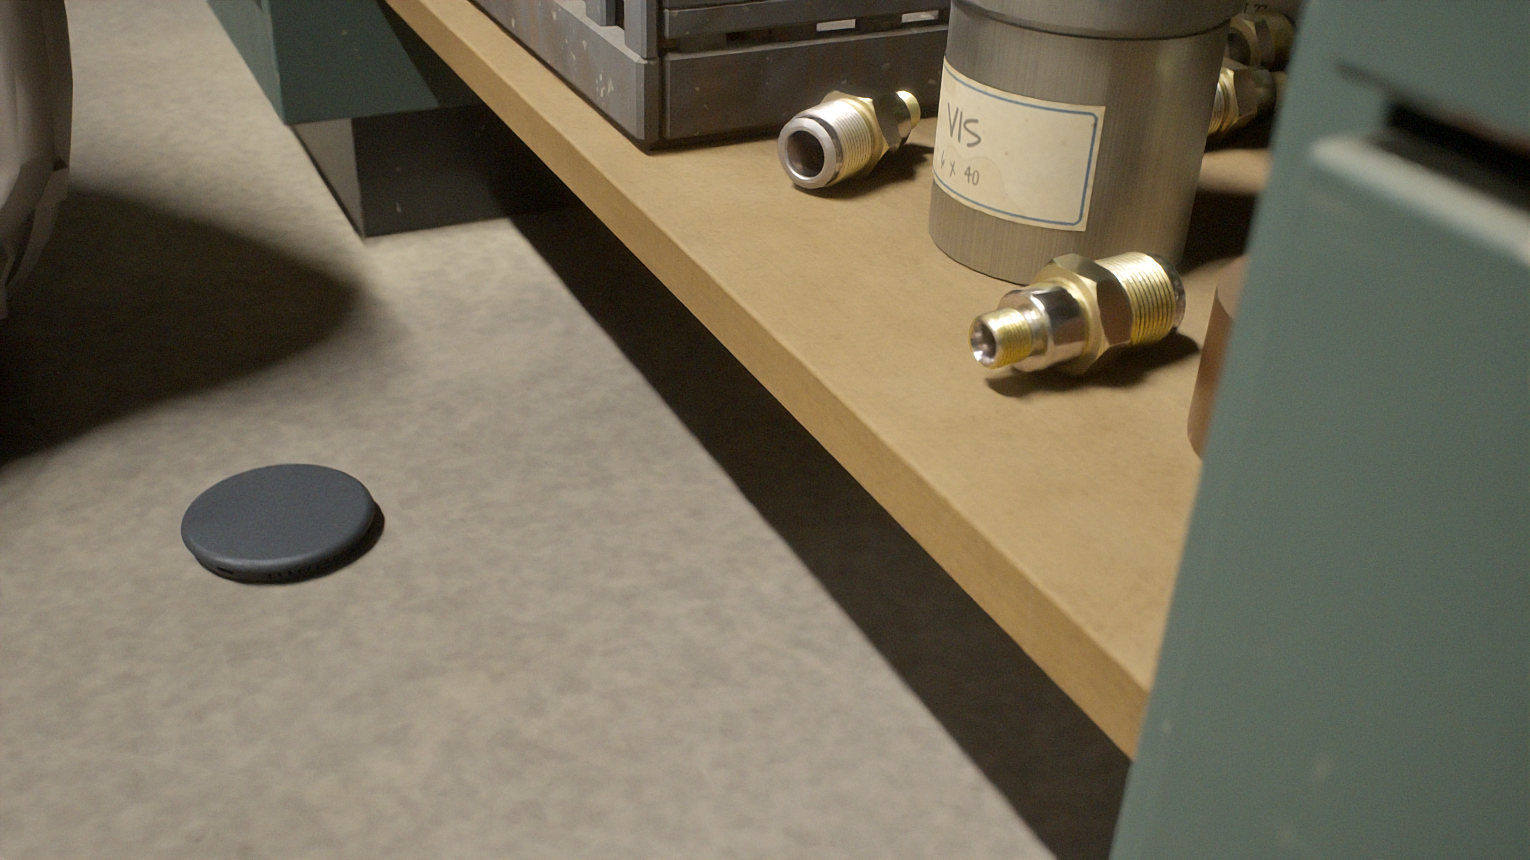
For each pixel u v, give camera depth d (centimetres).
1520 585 16.7
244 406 90.5
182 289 103.8
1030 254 54.7
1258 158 67.9
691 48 64.1
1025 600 40.4
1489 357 16.5
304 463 85.3
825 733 67.4
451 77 106.6
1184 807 23.2
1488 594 17.2
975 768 65.8
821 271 56.1
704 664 71.2
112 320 99.5
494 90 76.3
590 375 95.1
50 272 105.4
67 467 84.1
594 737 66.7
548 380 94.4
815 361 50.0
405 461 85.8
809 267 56.3
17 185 77.0
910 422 46.7
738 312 54.0
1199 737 22.5
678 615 74.4
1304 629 20.0
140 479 83.3
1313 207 18.3
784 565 78.3
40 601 73.8
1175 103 52.0
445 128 110.4
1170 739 23.2
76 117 132.3
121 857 59.9
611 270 108.6
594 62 67.9
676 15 62.9
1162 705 25.9
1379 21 16.9
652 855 60.9
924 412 47.3
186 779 63.7
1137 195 53.4
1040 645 40.2
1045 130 52.2
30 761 64.4
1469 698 17.7
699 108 65.5
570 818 62.5
